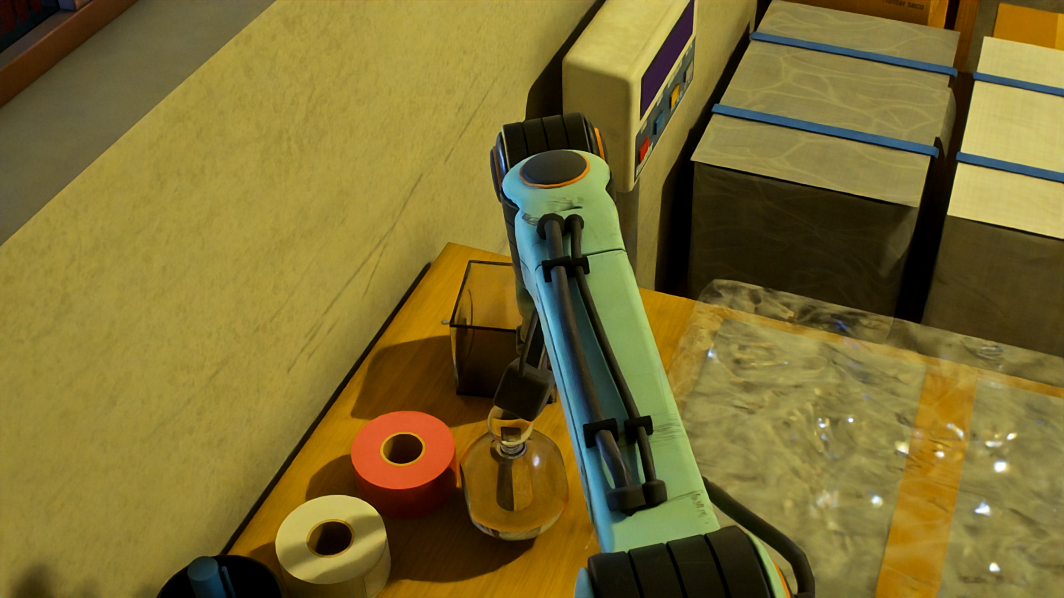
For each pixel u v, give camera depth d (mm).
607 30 1269
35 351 629
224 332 805
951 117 2003
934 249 2190
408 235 1053
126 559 753
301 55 815
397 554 838
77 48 735
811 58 2114
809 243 1900
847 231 1855
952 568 795
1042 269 1757
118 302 688
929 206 2287
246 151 779
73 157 643
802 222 1880
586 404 424
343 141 901
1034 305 1801
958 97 2574
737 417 909
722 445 888
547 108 1323
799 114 1980
